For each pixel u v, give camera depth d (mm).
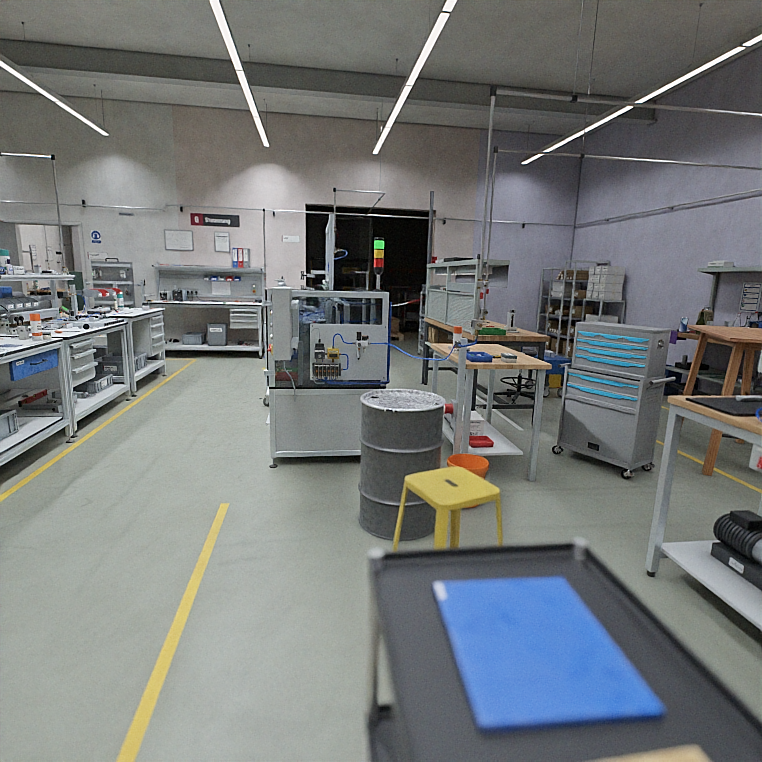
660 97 6879
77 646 1828
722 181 5843
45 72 5906
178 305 7756
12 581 2192
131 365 5391
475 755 566
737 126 5636
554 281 9314
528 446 4207
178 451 3835
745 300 5525
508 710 613
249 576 2282
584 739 590
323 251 12904
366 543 2596
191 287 8361
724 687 651
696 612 2127
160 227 8125
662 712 621
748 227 5494
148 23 5261
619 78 6288
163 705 1591
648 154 7134
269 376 3432
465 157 8602
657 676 689
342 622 1998
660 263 6888
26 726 1504
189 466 3547
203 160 8010
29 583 2182
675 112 6602
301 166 8245
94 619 1971
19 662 1745
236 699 1622
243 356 8301
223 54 5953
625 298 7661
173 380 6316
